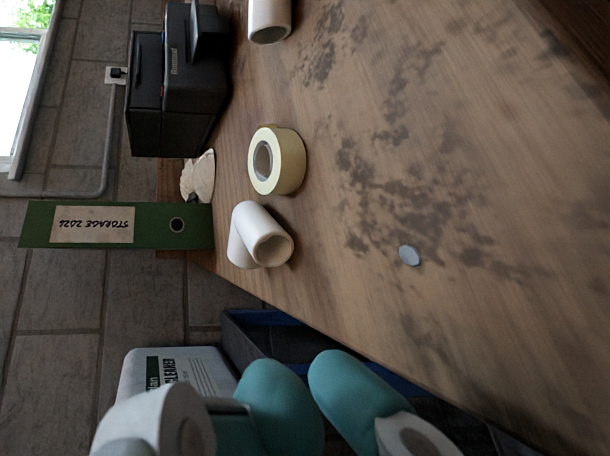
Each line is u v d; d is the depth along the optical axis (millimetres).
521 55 68
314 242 151
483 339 74
